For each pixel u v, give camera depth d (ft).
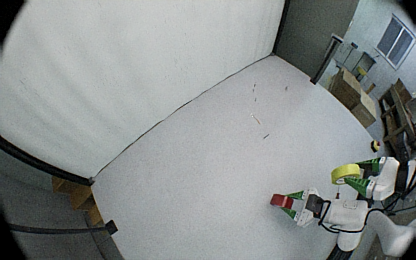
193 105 2.328
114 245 2.655
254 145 1.929
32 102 0.425
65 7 0.274
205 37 1.585
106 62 0.938
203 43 1.651
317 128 2.045
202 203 1.543
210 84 2.447
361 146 1.778
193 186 1.656
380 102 6.065
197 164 1.808
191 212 1.483
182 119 2.185
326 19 1.900
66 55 0.558
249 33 2.102
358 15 3.754
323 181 1.562
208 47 1.759
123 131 1.679
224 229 1.366
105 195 1.513
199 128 2.092
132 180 1.672
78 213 2.800
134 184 1.643
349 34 5.769
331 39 2.175
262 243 1.232
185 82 1.984
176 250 1.209
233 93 2.457
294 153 1.835
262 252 1.164
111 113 1.359
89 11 0.477
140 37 1.024
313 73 3.388
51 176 1.985
